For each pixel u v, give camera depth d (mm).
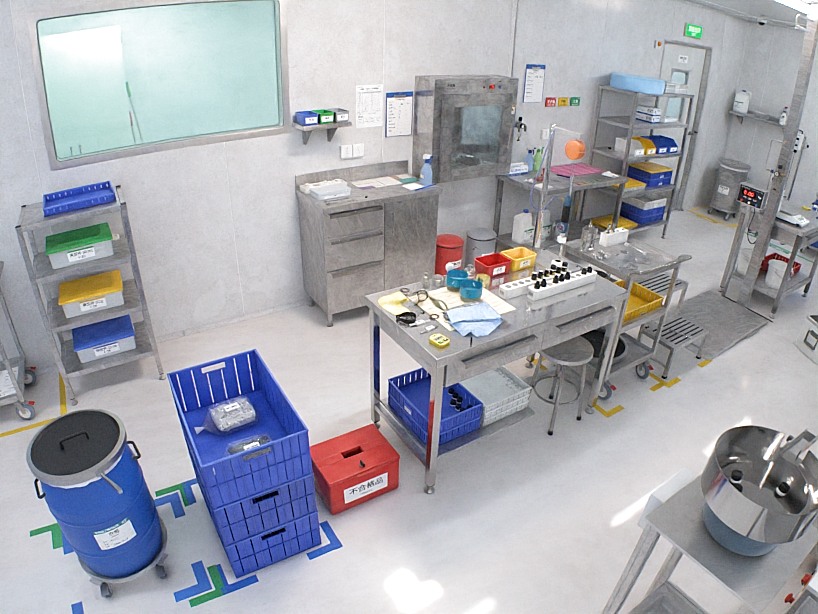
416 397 2711
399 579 2097
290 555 2164
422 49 3661
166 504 2360
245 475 1832
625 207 5417
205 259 3512
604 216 5381
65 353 3008
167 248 3333
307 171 3631
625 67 4819
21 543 2045
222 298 3706
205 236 3442
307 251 3749
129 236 2717
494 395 2727
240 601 1960
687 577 2065
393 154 3934
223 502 1840
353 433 2549
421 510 2422
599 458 2725
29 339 3047
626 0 4447
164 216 3231
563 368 2719
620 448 2789
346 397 3127
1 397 2663
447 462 2696
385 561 2173
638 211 5288
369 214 3514
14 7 2228
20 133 2537
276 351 3512
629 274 2716
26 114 2513
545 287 2549
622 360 3216
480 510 2427
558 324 2446
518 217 4579
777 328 3945
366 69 3515
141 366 3300
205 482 1790
